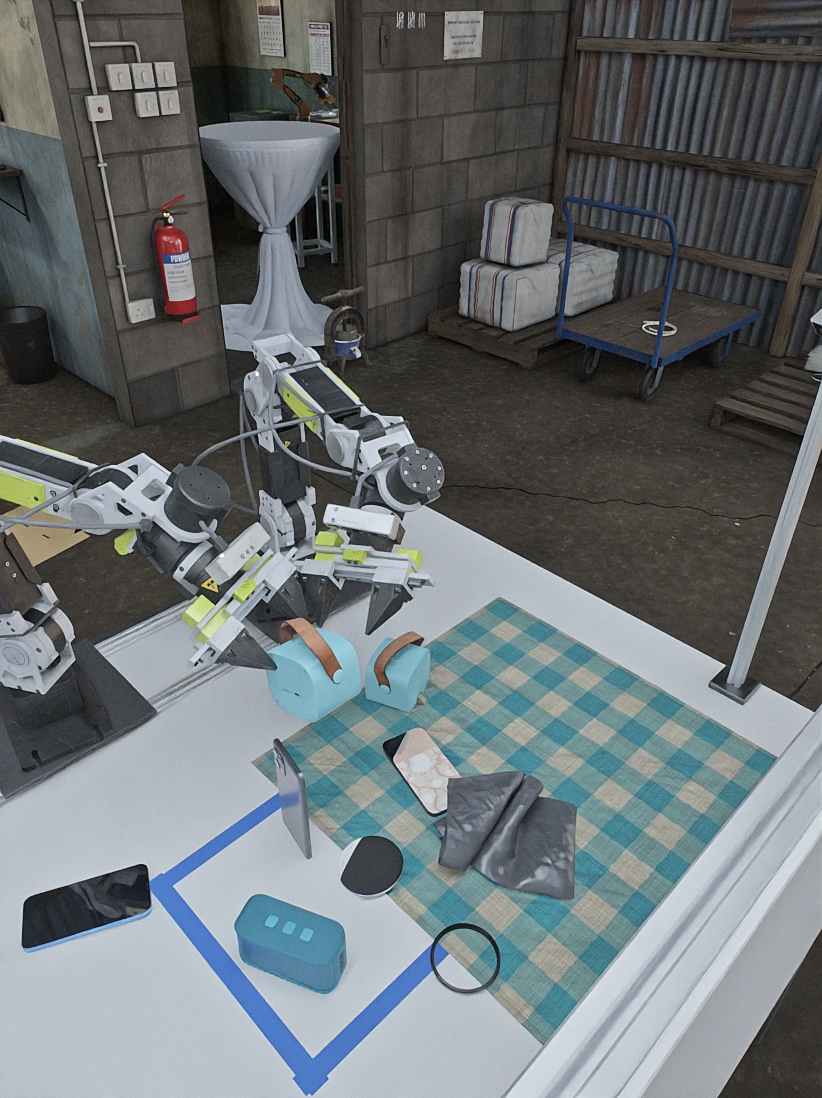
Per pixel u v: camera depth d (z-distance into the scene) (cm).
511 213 437.2
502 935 94.9
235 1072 82.7
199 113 716.5
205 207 363.8
